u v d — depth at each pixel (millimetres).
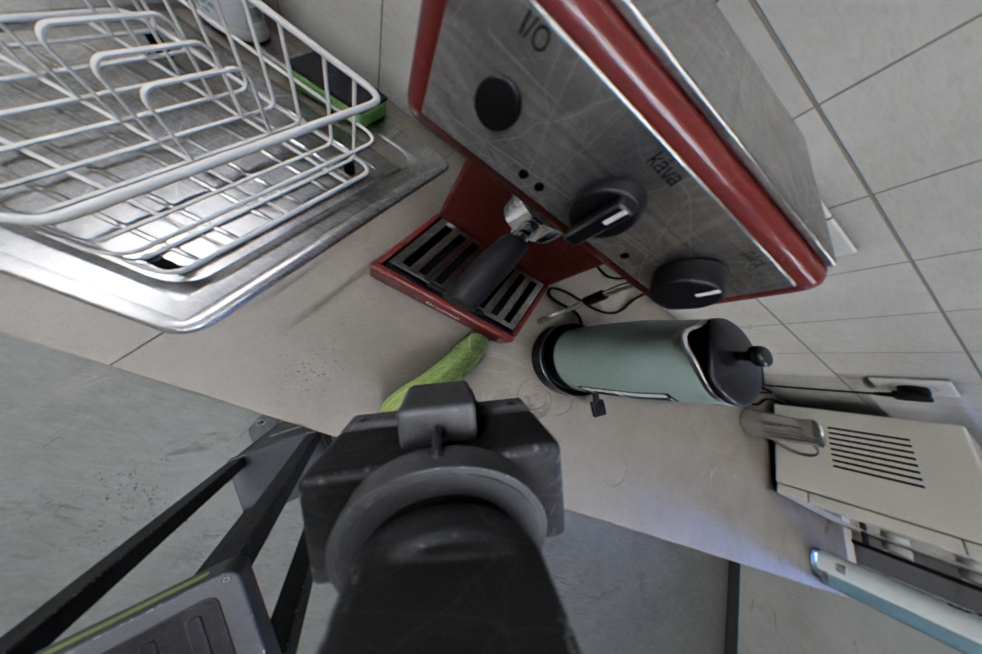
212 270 237
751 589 1627
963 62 182
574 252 282
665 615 1412
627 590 1344
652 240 112
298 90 316
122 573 250
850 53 196
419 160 370
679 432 485
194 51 254
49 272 188
